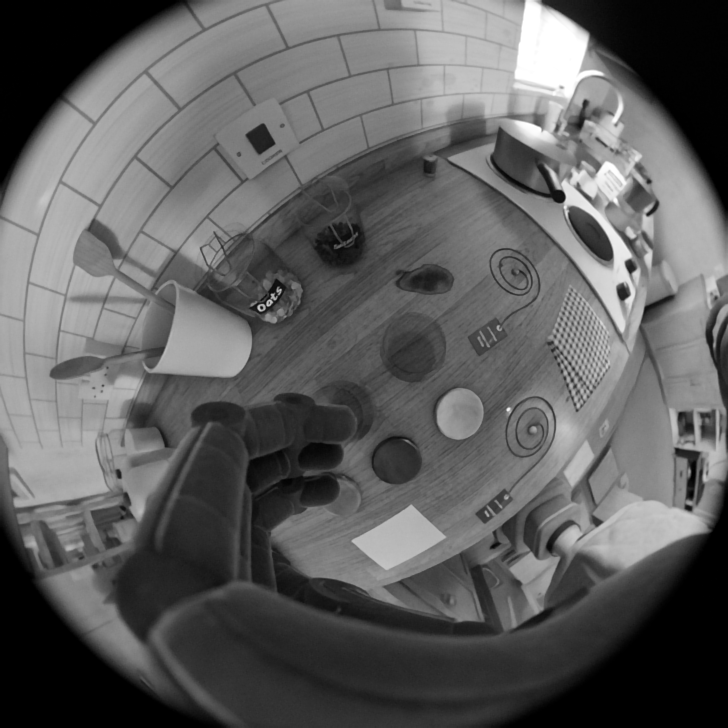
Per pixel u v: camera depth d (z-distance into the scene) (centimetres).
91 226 7.1
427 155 25.4
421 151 29.0
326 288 29.7
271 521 6.0
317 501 7.4
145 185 10.2
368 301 28.0
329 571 22.9
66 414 13.3
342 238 22.9
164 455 24.9
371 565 22.0
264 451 5.3
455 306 25.3
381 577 21.2
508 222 24.9
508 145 18.1
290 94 11.3
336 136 20.9
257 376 30.2
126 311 19.8
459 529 20.5
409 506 22.7
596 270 18.9
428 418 24.2
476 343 24.0
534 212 23.1
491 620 32.5
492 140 27.8
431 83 13.8
